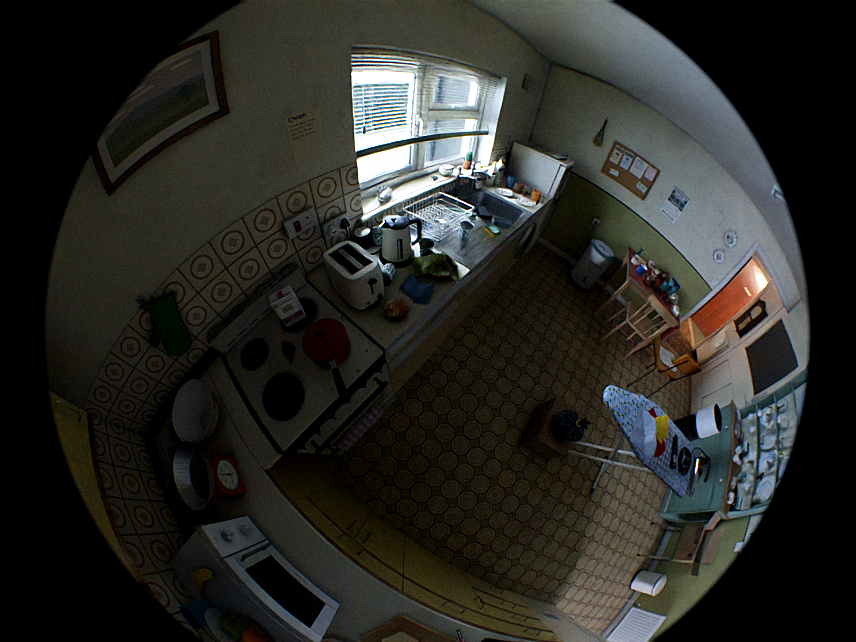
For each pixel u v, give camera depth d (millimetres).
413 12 266
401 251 1031
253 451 621
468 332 2003
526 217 1503
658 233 1526
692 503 710
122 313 293
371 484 1336
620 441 960
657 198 1298
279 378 772
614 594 634
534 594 848
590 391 1783
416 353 1360
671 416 1631
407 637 284
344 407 880
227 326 742
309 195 761
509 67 826
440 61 625
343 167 786
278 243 791
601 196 1801
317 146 625
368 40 339
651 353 2011
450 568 909
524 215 1516
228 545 286
